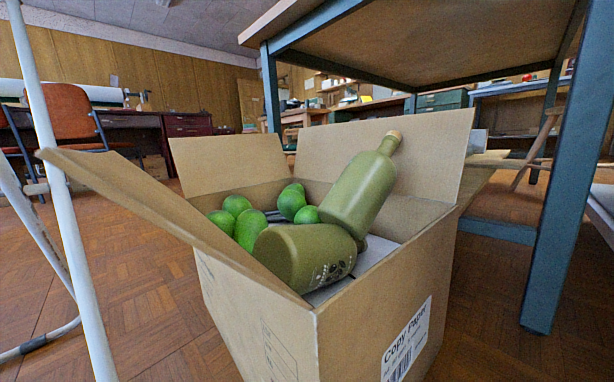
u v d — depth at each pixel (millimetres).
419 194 357
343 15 539
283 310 171
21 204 269
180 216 124
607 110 282
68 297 572
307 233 244
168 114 2432
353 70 1122
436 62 1122
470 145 1165
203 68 5401
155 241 882
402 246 211
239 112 6217
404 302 230
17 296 590
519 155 1366
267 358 227
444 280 323
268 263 239
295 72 5310
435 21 698
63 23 3749
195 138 504
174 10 3854
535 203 1028
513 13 680
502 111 2800
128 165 290
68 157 65
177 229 81
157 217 76
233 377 350
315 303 268
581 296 467
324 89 4508
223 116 5911
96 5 3589
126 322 477
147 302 534
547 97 1229
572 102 301
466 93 2711
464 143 315
